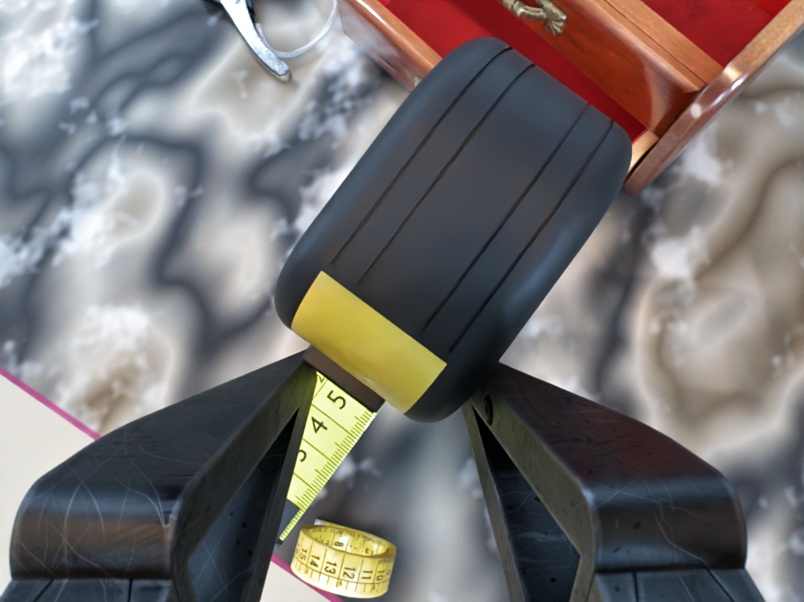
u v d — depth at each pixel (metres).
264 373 0.119
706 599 0.067
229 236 0.401
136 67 0.430
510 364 0.379
